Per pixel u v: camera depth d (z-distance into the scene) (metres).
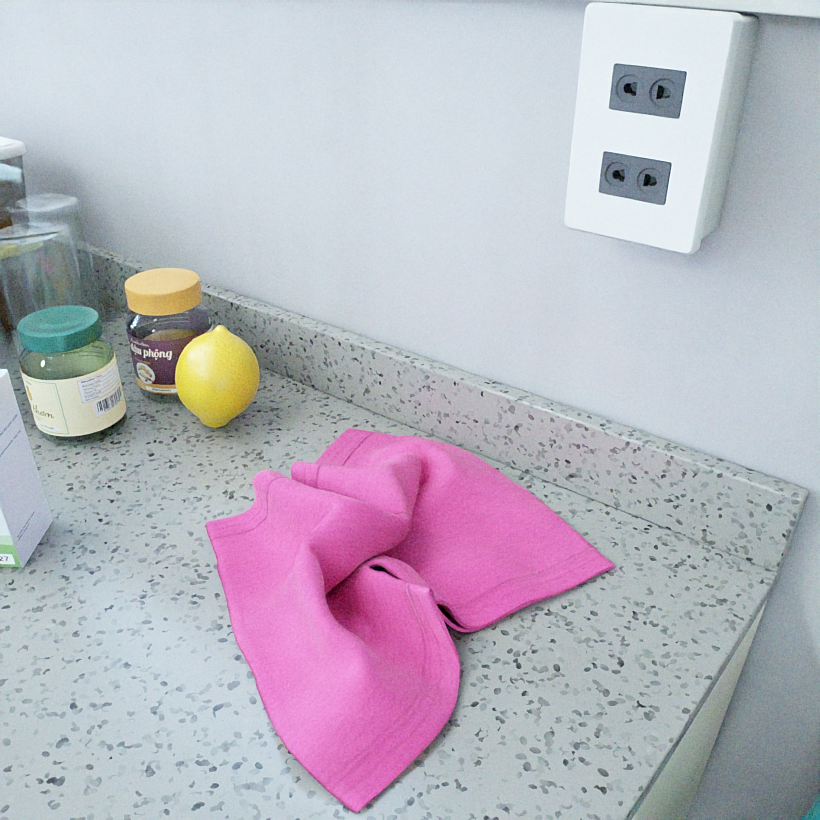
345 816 0.358
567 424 0.542
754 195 0.423
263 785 0.370
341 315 0.655
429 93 0.514
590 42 0.396
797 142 0.398
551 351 0.547
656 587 0.485
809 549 0.495
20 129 0.822
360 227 0.601
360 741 0.373
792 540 0.492
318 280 0.653
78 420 0.598
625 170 0.425
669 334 0.489
